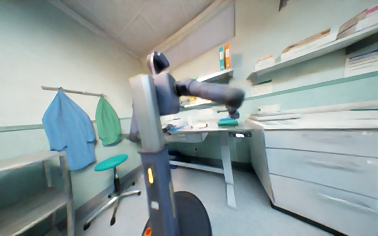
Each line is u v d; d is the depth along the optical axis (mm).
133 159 1764
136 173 1771
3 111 913
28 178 961
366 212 676
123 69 1784
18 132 940
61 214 1090
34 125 986
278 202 832
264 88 1228
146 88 447
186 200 816
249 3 1227
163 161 471
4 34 986
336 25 1006
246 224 825
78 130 1142
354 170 658
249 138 1285
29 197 893
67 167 725
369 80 974
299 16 1077
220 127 896
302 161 730
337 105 1027
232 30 1338
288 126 716
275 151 784
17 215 736
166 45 1834
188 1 1323
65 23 1269
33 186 977
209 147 1693
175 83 566
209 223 650
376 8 836
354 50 952
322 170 702
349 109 1009
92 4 1284
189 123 1245
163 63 617
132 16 1399
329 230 805
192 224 654
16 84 965
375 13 838
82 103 1245
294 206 794
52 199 787
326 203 725
